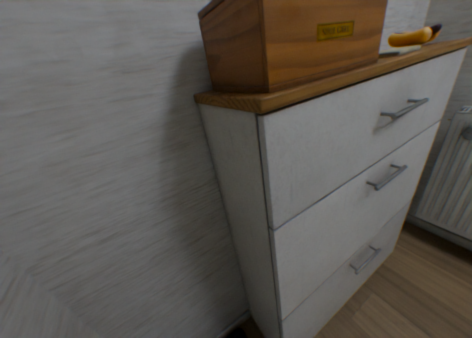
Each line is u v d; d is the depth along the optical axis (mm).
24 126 315
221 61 335
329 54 295
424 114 567
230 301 809
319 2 253
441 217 982
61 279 425
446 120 926
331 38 286
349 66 330
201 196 548
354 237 612
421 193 1128
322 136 338
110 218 436
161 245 533
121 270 495
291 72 268
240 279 793
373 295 920
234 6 255
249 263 590
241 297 844
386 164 543
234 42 284
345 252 616
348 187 464
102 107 360
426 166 1060
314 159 349
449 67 545
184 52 401
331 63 304
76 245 418
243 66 287
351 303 906
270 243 399
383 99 408
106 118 369
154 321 617
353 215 543
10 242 356
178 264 589
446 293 879
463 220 912
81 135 358
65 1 292
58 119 333
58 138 342
